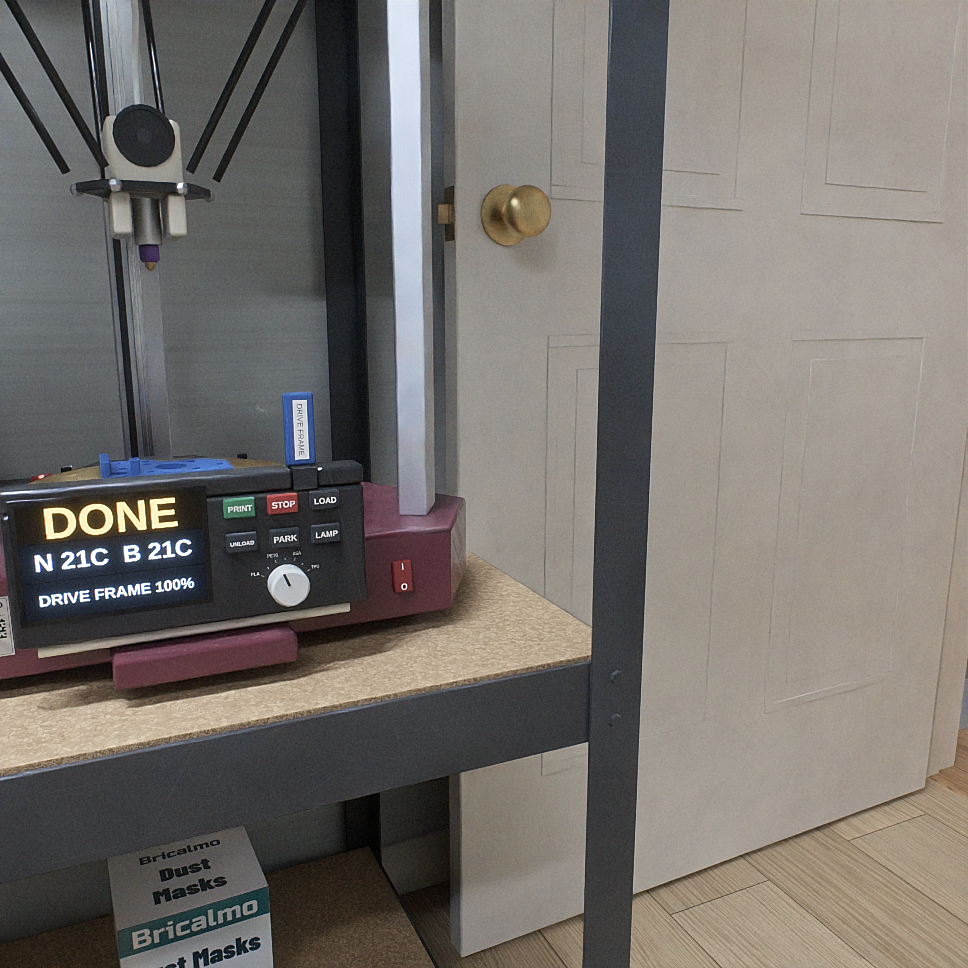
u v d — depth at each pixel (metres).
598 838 0.577
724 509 1.185
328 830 1.206
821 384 1.224
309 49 1.001
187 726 0.460
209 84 0.964
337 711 0.484
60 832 0.432
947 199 1.271
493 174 0.943
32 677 0.520
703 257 1.092
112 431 0.990
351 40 0.976
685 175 1.056
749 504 1.208
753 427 1.184
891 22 1.156
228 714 0.474
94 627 0.468
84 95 0.916
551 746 0.550
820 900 1.255
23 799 0.421
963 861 1.343
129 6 0.725
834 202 1.173
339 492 0.512
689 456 1.140
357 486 0.517
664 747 1.222
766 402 1.186
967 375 1.367
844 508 1.295
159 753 0.445
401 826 1.255
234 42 0.966
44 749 0.437
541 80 0.948
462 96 0.911
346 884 1.119
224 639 0.499
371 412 1.116
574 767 1.154
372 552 0.565
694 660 1.216
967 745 1.694
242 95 0.980
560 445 1.048
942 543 1.419
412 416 0.597
